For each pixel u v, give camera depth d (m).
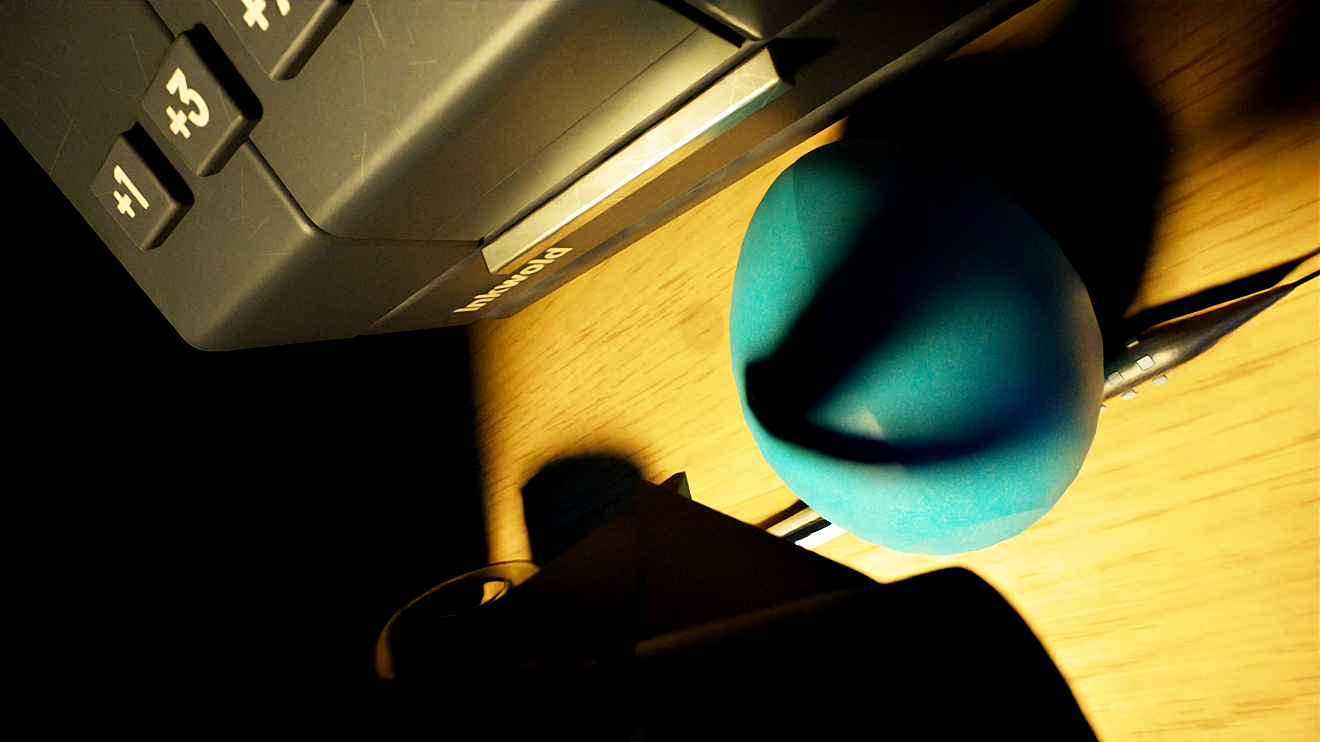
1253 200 0.118
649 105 0.106
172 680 0.183
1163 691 0.137
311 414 0.280
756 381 0.114
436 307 0.168
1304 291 0.117
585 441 0.210
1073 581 0.143
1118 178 0.128
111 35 0.106
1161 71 0.122
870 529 0.110
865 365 0.099
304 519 0.242
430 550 0.259
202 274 0.126
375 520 0.257
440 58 0.086
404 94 0.091
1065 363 0.097
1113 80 0.126
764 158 0.151
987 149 0.139
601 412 0.205
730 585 0.059
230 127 0.101
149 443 0.234
